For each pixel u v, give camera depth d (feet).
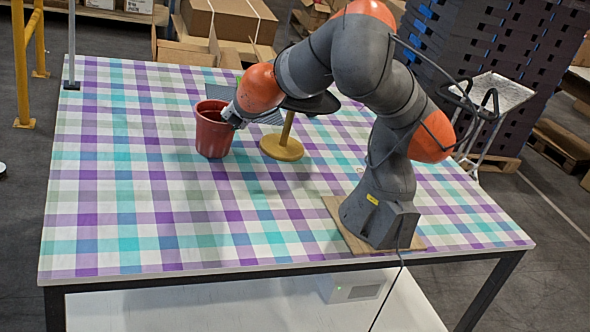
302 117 6.930
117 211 4.390
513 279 9.656
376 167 4.394
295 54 3.743
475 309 6.306
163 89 6.595
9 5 13.542
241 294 6.623
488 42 11.091
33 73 11.714
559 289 9.751
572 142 15.647
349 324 6.650
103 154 5.048
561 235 11.555
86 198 4.430
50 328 3.952
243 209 4.867
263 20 13.757
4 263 6.975
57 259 3.770
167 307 6.141
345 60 3.238
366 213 4.813
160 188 4.817
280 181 5.444
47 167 8.988
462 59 11.202
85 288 3.815
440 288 8.895
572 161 14.518
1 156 8.917
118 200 4.516
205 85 7.012
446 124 4.196
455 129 12.414
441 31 11.066
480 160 11.451
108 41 14.454
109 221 4.259
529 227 11.495
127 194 4.618
